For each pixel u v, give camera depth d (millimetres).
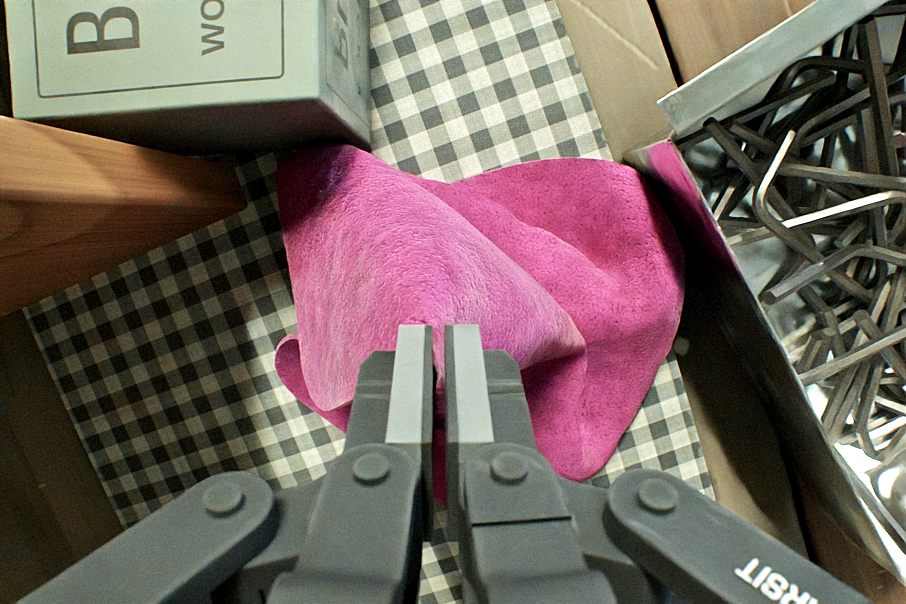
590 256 207
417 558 79
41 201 105
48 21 133
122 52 133
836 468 168
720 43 197
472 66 202
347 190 161
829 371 178
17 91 136
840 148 199
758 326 169
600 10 198
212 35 131
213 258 218
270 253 216
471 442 81
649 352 197
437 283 122
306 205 175
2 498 244
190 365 225
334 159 174
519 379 101
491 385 99
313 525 66
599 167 190
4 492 243
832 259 178
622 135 205
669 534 64
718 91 148
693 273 206
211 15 131
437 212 150
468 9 199
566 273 196
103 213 133
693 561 60
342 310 146
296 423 226
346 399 141
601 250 202
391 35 202
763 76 146
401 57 203
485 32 200
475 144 206
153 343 225
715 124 174
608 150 203
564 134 203
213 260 218
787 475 222
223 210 197
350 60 167
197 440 230
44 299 225
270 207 214
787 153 178
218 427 228
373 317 129
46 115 136
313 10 129
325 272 161
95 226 142
